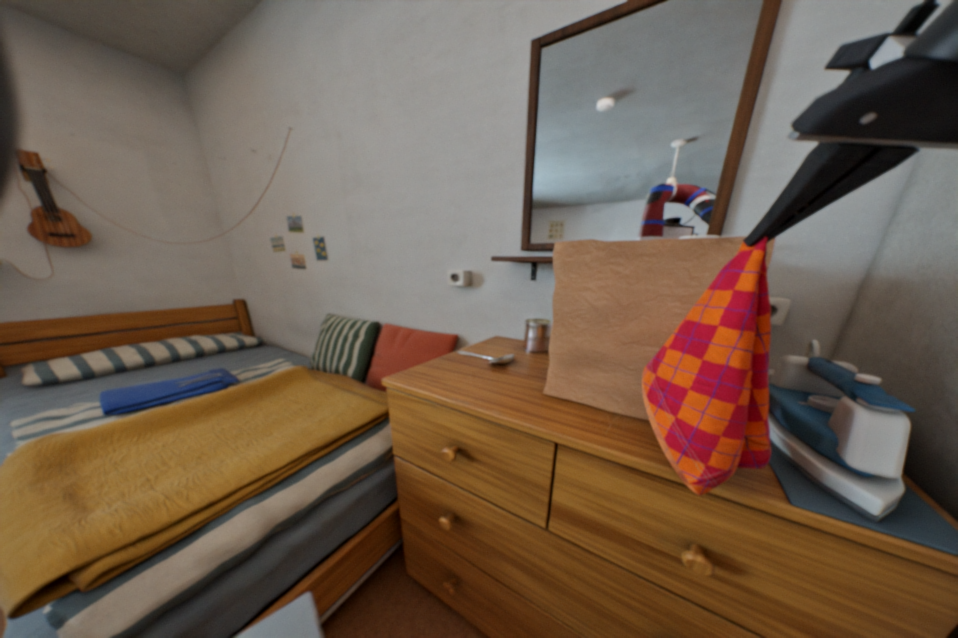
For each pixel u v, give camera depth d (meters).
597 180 0.700
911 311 0.409
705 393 0.283
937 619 0.258
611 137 0.663
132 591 0.401
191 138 1.683
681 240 0.356
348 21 0.961
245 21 1.228
